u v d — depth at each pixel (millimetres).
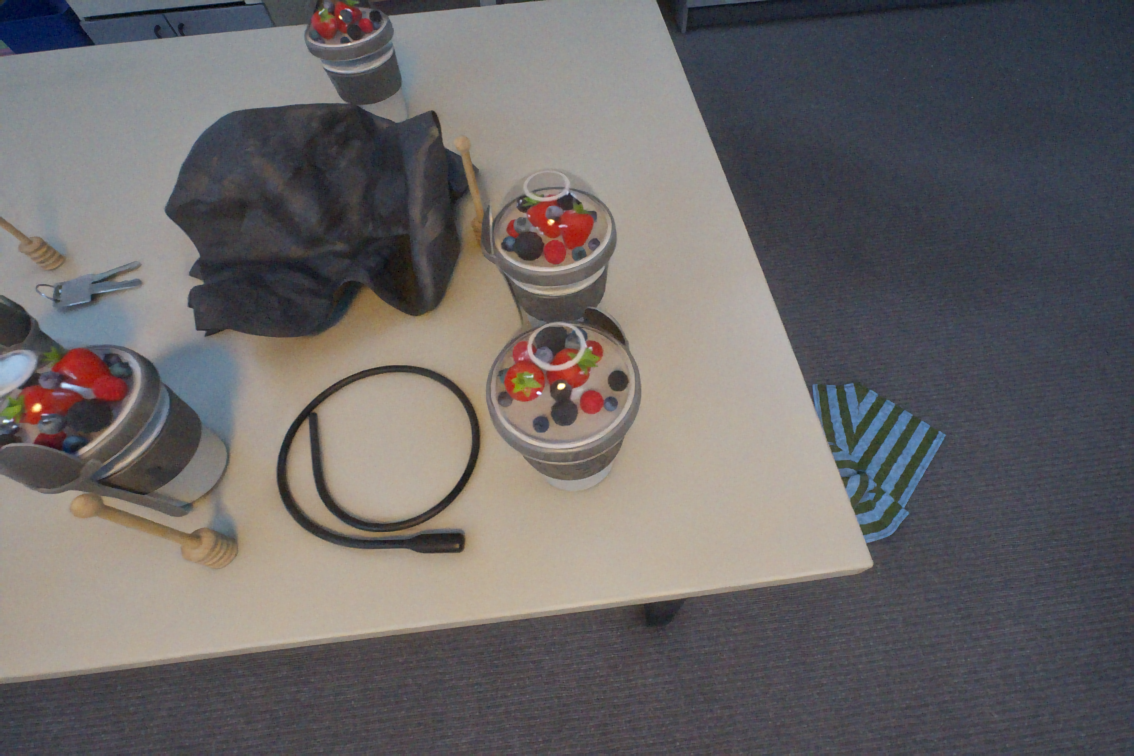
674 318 436
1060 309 1328
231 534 352
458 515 354
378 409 400
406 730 902
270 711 924
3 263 501
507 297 454
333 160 495
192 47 715
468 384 409
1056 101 1798
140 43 727
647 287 455
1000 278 1389
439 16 735
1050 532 1039
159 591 334
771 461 367
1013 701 893
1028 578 995
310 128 471
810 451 369
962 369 1245
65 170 576
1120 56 1934
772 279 1414
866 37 2066
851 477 1044
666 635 967
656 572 330
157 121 621
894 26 2105
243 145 443
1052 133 1706
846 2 2146
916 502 1081
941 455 1133
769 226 1521
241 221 469
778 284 1404
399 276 451
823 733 879
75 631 323
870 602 984
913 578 1003
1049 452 1127
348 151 502
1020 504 1070
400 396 405
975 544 1032
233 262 477
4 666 314
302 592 331
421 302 438
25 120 634
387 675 948
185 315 457
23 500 370
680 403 394
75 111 640
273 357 430
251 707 928
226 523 356
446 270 440
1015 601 975
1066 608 966
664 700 913
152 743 904
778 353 414
